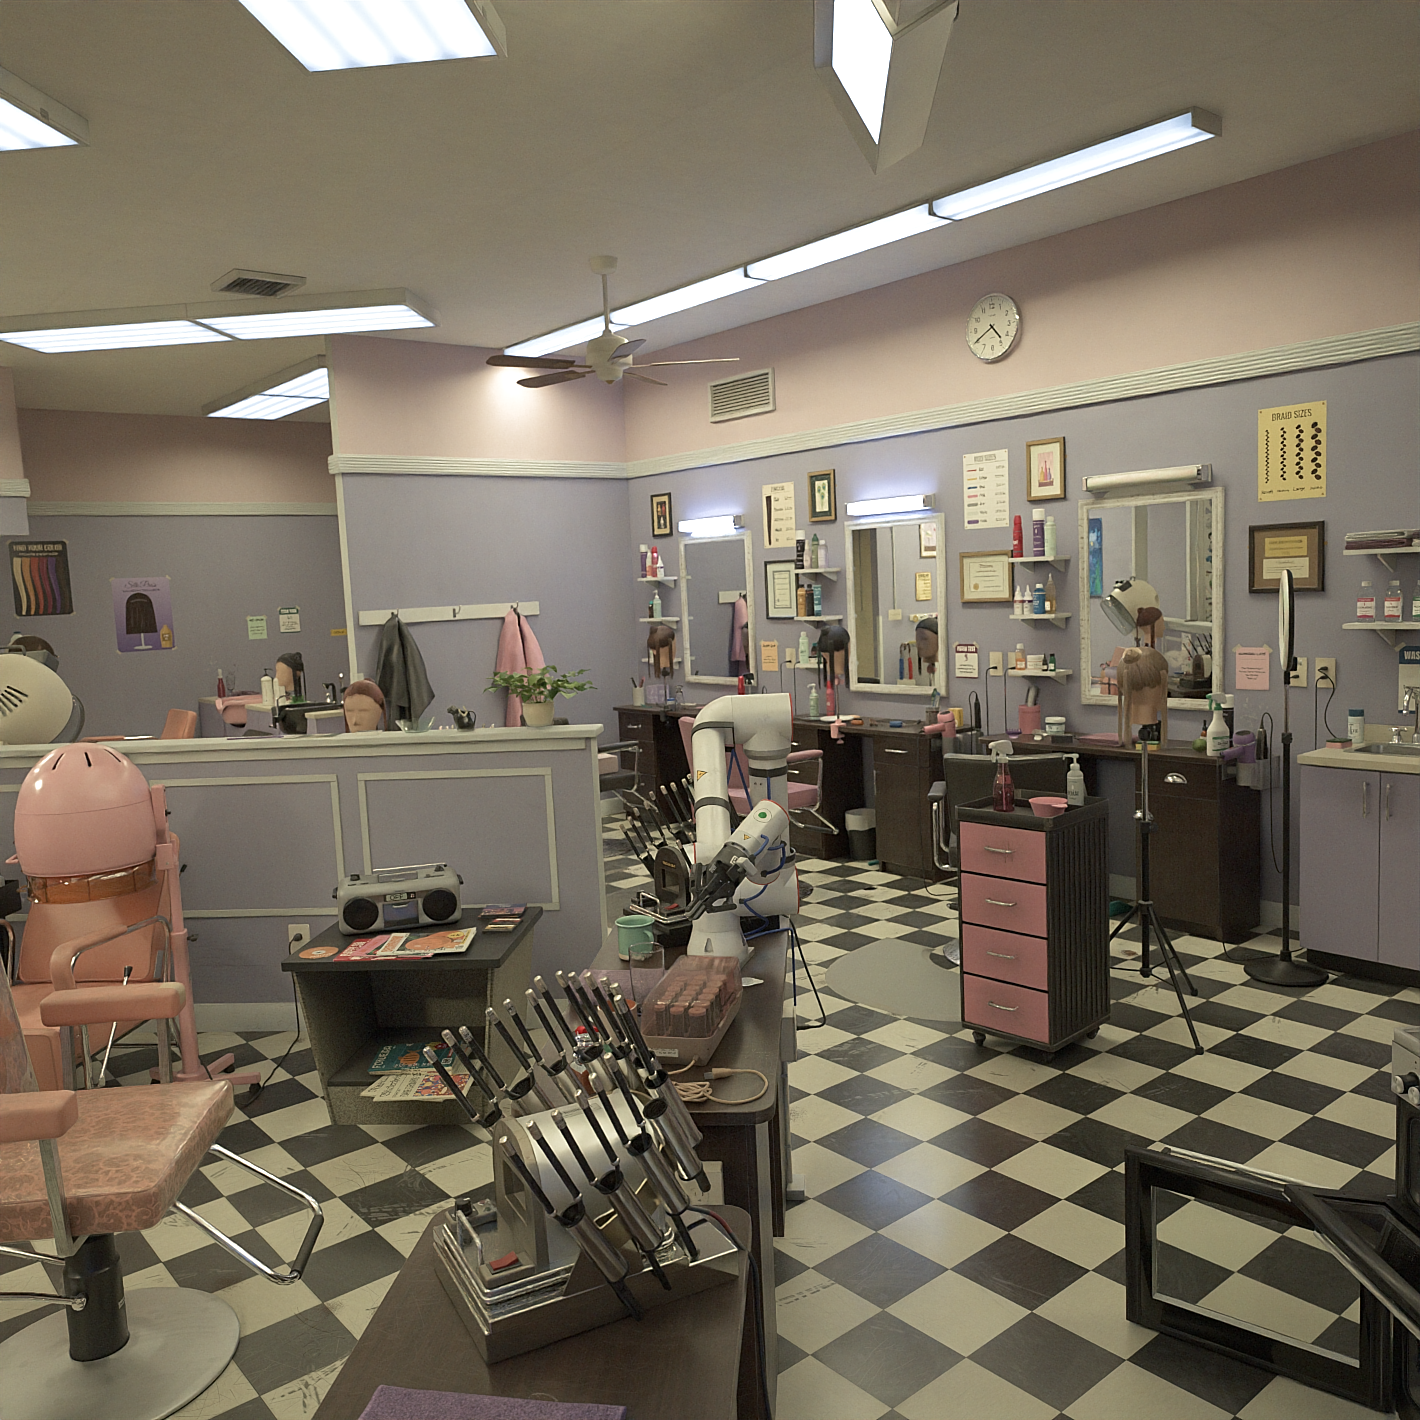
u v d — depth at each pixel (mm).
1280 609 4841
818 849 7250
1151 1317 2644
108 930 3783
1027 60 3917
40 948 4160
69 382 8659
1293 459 5225
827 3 3104
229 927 4745
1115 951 5247
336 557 11354
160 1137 2602
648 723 8343
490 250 5809
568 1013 2654
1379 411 4945
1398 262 4834
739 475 7968
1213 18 3676
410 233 5475
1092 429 5952
